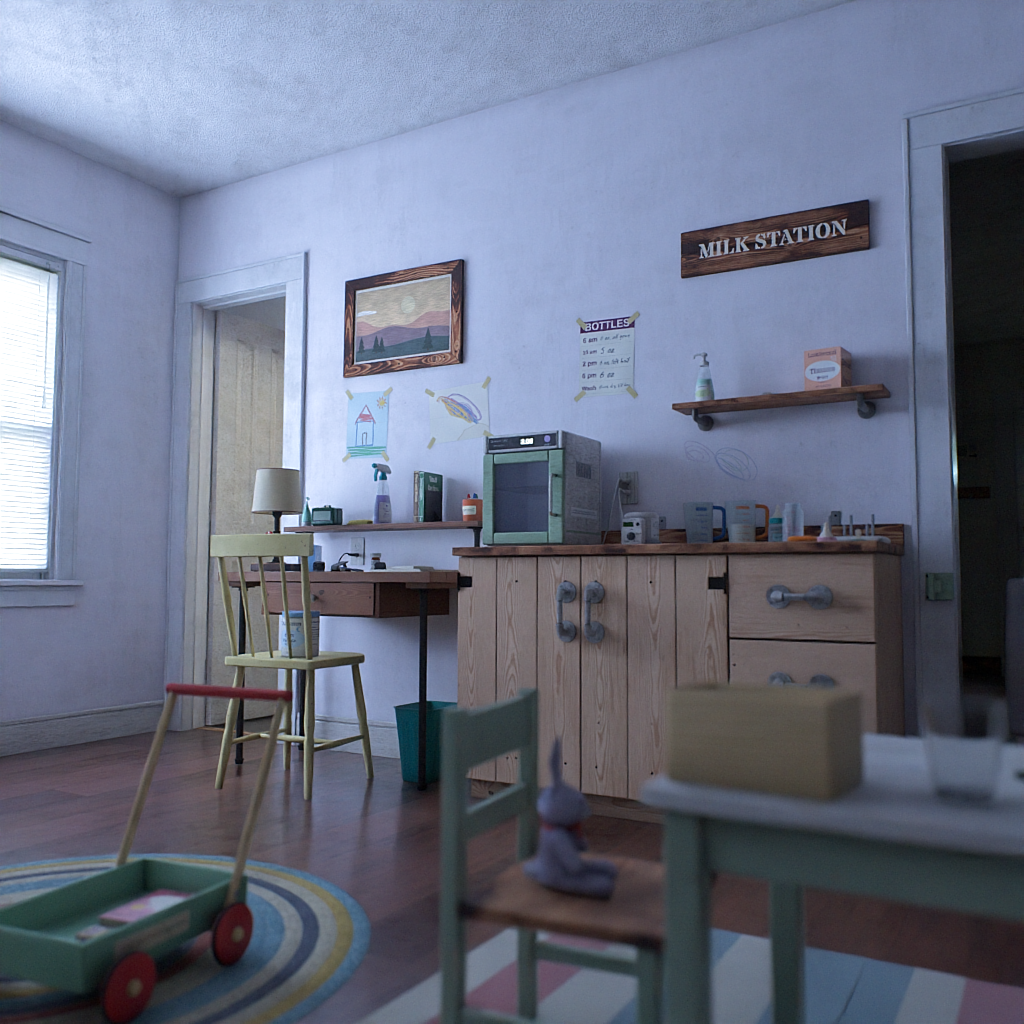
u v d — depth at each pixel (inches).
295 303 164.25
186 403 176.85
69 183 161.48
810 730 38.81
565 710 112.74
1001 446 283.92
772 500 120.66
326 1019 59.95
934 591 107.59
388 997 63.15
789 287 121.22
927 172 113.05
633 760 107.98
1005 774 44.29
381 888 85.40
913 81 115.06
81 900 69.99
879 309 115.45
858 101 118.25
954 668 108.30
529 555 118.61
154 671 173.53
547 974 66.66
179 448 177.07
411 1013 60.55
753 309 123.44
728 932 74.76
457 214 148.54
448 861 50.82
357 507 155.18
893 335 114.44
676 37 127.41
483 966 67.95
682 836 41.14
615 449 132.25
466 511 137.73
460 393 146.10
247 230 172.24
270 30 126.20
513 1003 62.07
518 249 142.40
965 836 34.88
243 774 134.83
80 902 69.90
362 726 132.03
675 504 127.25
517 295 141.99
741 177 125.36
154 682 173.46
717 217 126.72
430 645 146.13
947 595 108.19
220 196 176.45
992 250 208.78
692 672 105.08
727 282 125.46
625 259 133.26
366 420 155.27
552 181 140.11
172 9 121.63
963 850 35.92
